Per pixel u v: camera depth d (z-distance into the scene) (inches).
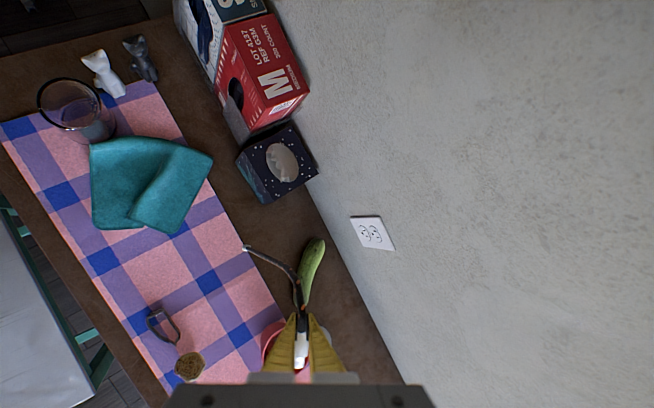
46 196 23.47
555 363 15.21
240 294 28.68
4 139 22.63
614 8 7.84
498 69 10.83
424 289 22.09
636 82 8.15
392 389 6.68
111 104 25.18
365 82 16.79
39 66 23.59
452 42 11.73
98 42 25.05
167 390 26.25
